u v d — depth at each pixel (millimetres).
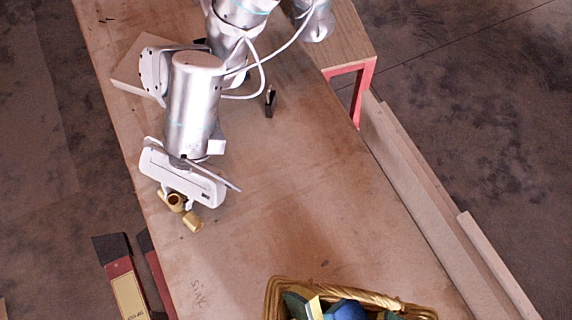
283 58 1176
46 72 2357
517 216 1941
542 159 2059
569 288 1801
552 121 2148
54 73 2353
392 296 899
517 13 2459
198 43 919
